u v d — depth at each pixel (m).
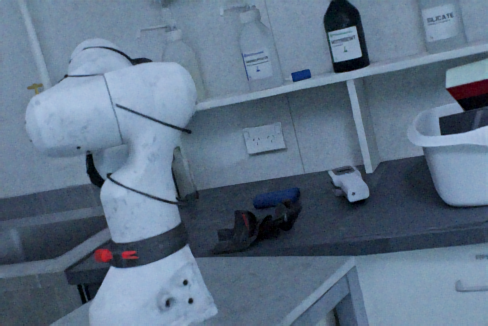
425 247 1.264
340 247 1.322
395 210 1.416
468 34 1.728
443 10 1.626
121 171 1.050
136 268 1.034
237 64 1.963
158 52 2.039
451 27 1.634
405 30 1.778
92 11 2.079
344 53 1.732
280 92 1.804
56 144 1.006
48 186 2.312
